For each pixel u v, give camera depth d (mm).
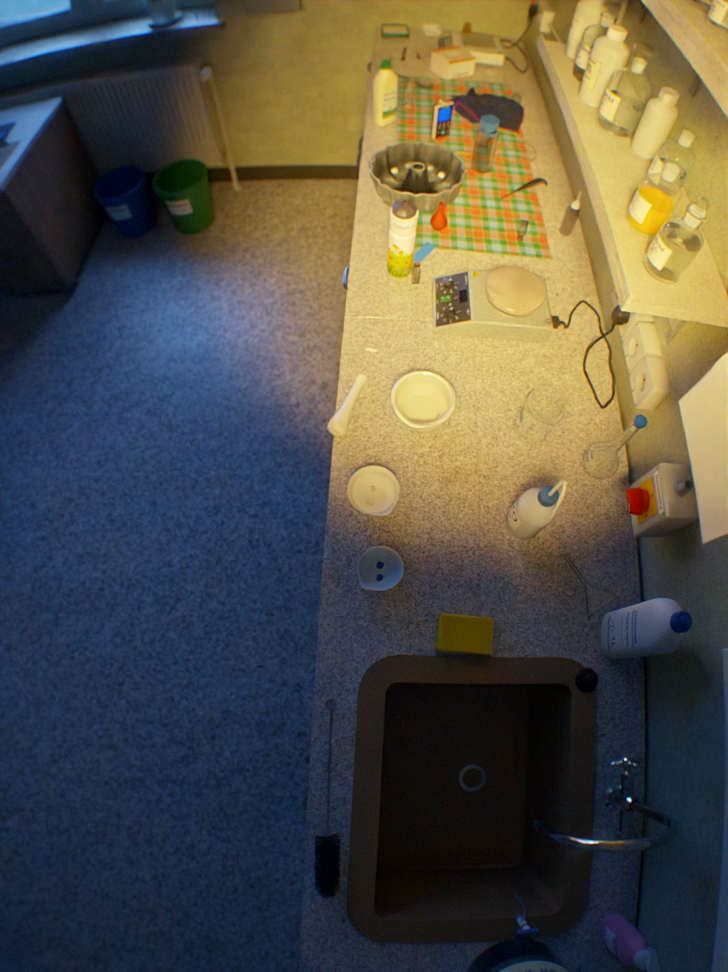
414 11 1709
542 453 1070
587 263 1263
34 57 1747
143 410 2122
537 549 998
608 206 760
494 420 1096
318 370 2182
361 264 1249
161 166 2390
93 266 2431
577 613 954
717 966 417
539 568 985
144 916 1430
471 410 1104
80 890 1449
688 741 737
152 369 2193
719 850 588
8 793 1563
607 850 560
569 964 712
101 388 2164
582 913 745
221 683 1745
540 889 849
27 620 1805
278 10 1673
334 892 759
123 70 1872
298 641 1800
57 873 1466
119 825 1550
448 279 1151
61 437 2081
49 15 1727
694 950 565
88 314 2316
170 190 2385
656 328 947
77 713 1689
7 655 1753
